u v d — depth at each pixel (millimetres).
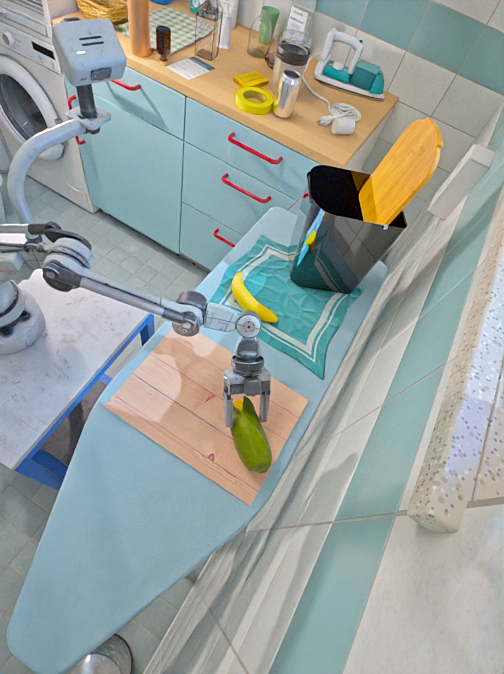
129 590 544
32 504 1336
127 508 597
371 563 325
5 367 714
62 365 735
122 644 1137
